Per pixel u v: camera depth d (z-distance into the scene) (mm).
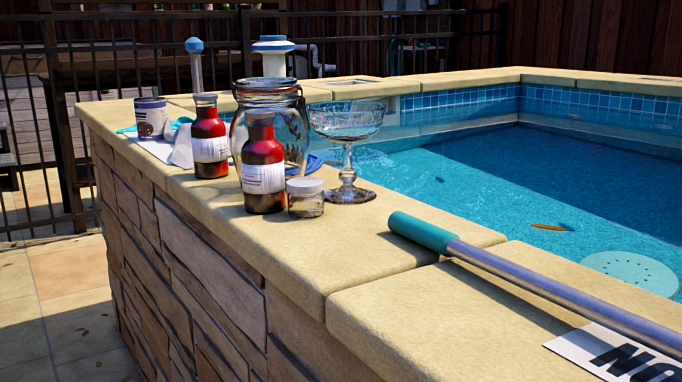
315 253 714
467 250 646
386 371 524
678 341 447
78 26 7281
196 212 968
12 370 2077
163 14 3264
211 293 1070
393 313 566
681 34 3553
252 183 845
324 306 630
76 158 5069
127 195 1676
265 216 852
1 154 4459
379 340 530
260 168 836
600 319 501
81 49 3091
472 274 648
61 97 3181
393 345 516
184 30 7968
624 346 501
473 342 513
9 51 2924
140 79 3290
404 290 613
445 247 674
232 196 953
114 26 7496
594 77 2601
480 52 4593
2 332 2336
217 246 1011
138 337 1930
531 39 4503
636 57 3815
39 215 3749
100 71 3253
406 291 611
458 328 537
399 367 504
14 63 4609
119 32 7544
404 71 5917
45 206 3931
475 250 639
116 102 2105
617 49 3936
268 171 839
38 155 4888
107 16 3117
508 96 2892
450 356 493
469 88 2742
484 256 624
